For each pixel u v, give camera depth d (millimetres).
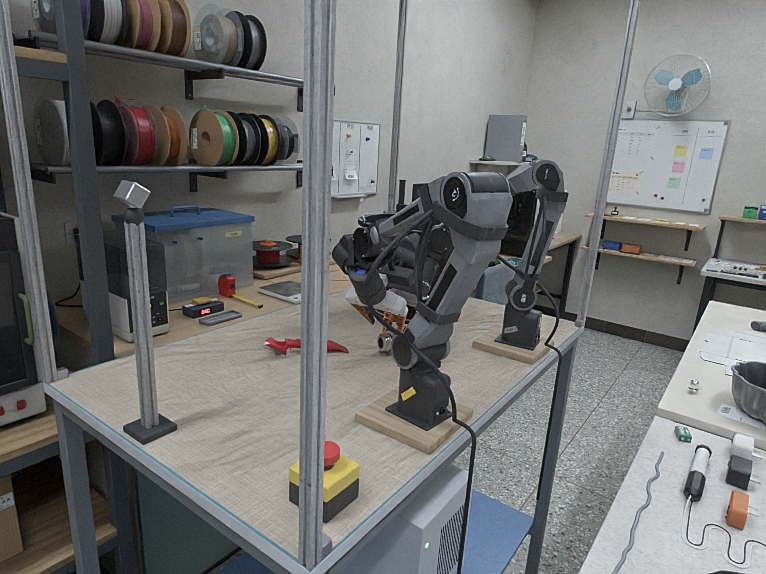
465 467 2290
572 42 3859
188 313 1499
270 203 2235
